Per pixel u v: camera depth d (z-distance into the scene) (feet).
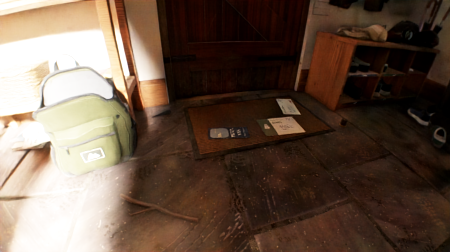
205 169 2.517
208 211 1.990
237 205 2.069
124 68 3.504
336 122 3.583
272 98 4.393
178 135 3.155
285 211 1.993
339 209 1.984
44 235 1.593
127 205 2.005
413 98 4.702
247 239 1.738
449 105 3.794
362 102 4.050
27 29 2.621
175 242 1.693
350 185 2.267
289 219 1.916
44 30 2.729
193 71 4.089
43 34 2.755
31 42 2.748
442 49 4.235
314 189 2.234
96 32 3.027
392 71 4.042
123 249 1.595
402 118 3.795
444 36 4.106
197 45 3.742
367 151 2.829
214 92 4.496
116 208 1.962
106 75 2.762
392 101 4.528
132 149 2.531
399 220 1.797
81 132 1.931
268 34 3.990
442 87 4.390
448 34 3.991
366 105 4.297
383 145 2.968
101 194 2.103
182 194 2.169
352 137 3.157
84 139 1.973
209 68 4.071
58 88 2.007
